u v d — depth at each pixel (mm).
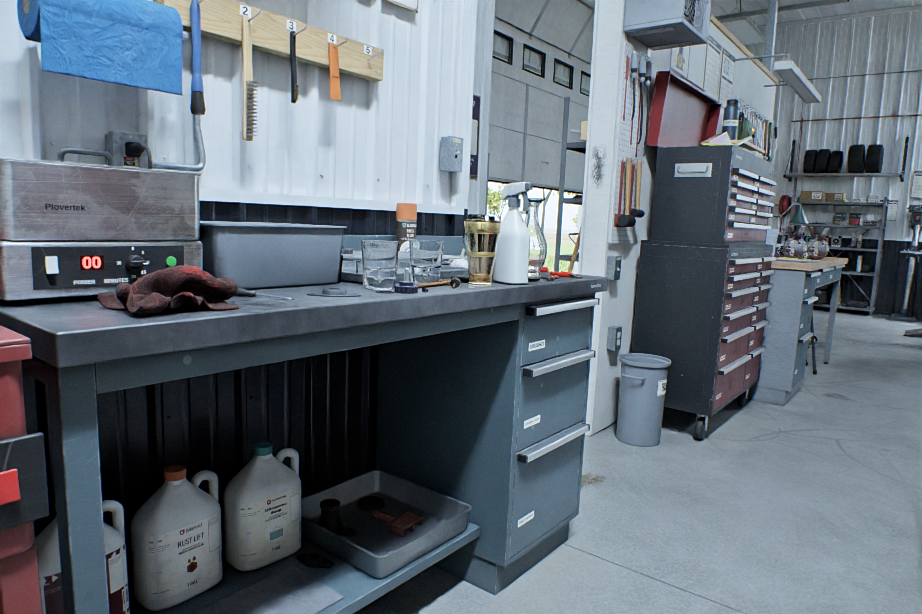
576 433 1899
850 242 8992
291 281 1291
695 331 3047
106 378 817
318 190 1750
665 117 3281
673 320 3112
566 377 1861
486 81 4030
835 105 8950
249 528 1458
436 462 1839
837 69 8887
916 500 2482
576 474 2001
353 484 1870
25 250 898
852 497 2496
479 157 4093
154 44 1180
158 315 883
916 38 8264
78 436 797
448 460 1808
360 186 1871
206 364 931
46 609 1118
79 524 810
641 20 2793
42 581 1108
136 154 1256
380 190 1938
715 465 2801
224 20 1407
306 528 1617
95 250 974
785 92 9346
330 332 1115
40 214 908
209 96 1459
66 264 943
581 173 9276
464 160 2214
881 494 2533
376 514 1776
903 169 8454
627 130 2974
